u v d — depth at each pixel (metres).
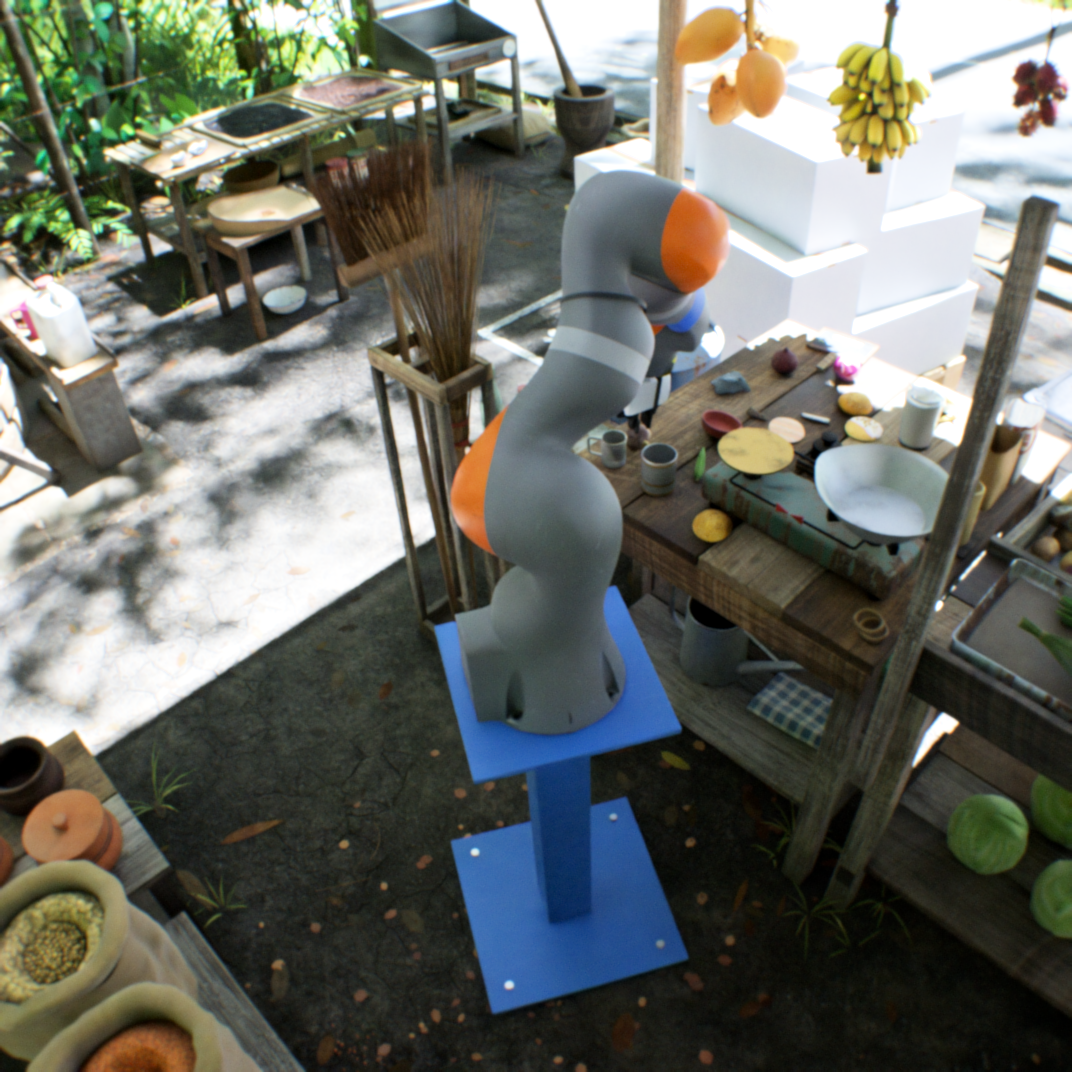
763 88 1.985
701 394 2.122
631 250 1.246
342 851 2.218
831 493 1.613
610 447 1.900
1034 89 1.634
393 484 2.354
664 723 1.467
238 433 3.516
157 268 4.653
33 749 1.801
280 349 3.959
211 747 2.456
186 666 2.670
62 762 1.899
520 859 2.175
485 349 3.870
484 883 2.133
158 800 2.332
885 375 2.158
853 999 1.892
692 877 2.133
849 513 1.602
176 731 2.498
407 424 3.502
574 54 6.993
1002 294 1.007
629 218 1.223
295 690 2.593
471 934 2.052
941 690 1.433
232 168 4.749
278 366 3.857
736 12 2.000
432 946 2.034
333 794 2.339
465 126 5.163
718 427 2.013
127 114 5.099
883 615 1.608
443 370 1.994
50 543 3.094
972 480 1.167
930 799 2.022
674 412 2.074
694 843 2.198
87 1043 1.221
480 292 4.240
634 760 2.382
